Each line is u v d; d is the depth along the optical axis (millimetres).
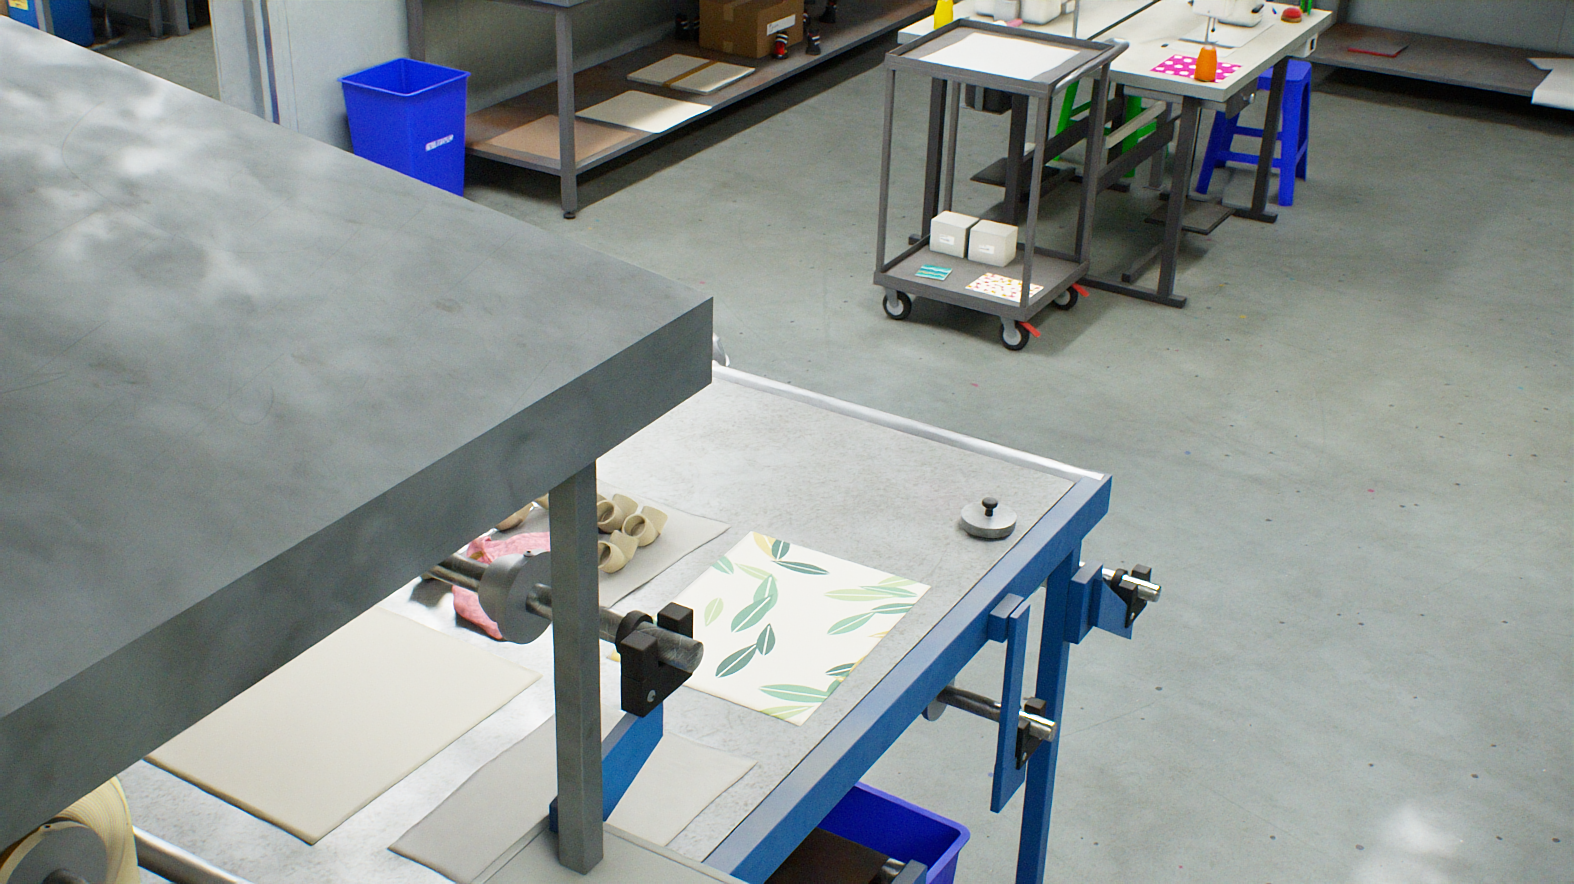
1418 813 3912
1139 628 4496
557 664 1647
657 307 1533
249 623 1182
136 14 8749
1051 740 2976
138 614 1116
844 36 8354
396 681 2576
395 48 6842
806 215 6885
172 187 1449
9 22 1552
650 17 8283
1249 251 6681
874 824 3485
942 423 5425
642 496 3049
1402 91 8432
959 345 5908
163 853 2155
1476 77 8007
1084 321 6100
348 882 2219
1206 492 5102
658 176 7210
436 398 1355
